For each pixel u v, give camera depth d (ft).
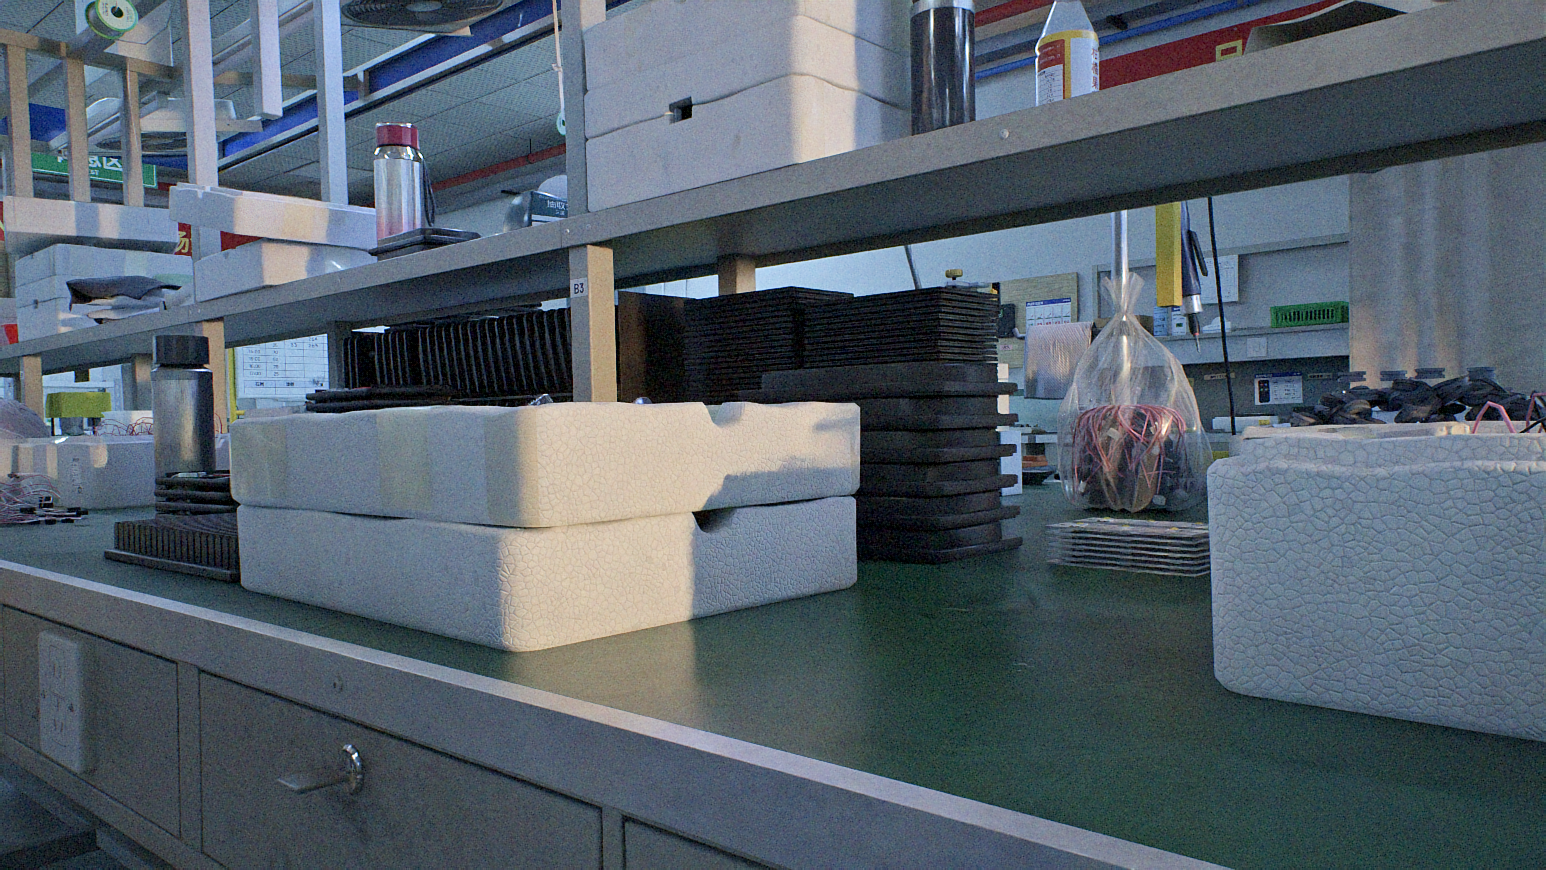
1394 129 3.064
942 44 3.655
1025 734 1.095
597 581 1.626
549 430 1.537
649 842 1.135
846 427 2.042
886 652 1.489
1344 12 2.928
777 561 1.906
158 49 10.676
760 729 1.132
